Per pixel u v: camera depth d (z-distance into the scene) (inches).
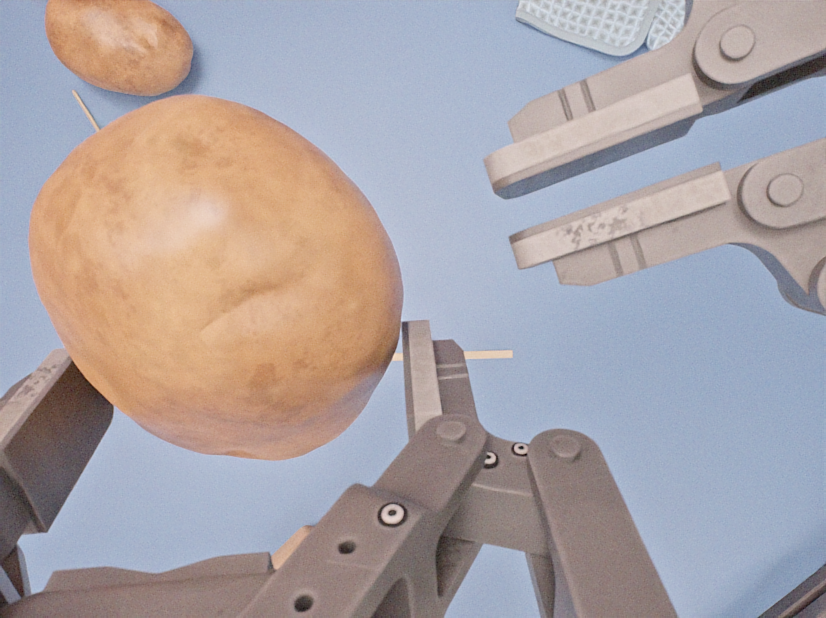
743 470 19.00
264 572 3.36
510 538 4.14
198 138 3.91
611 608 2.98
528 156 4.29
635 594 3.04
